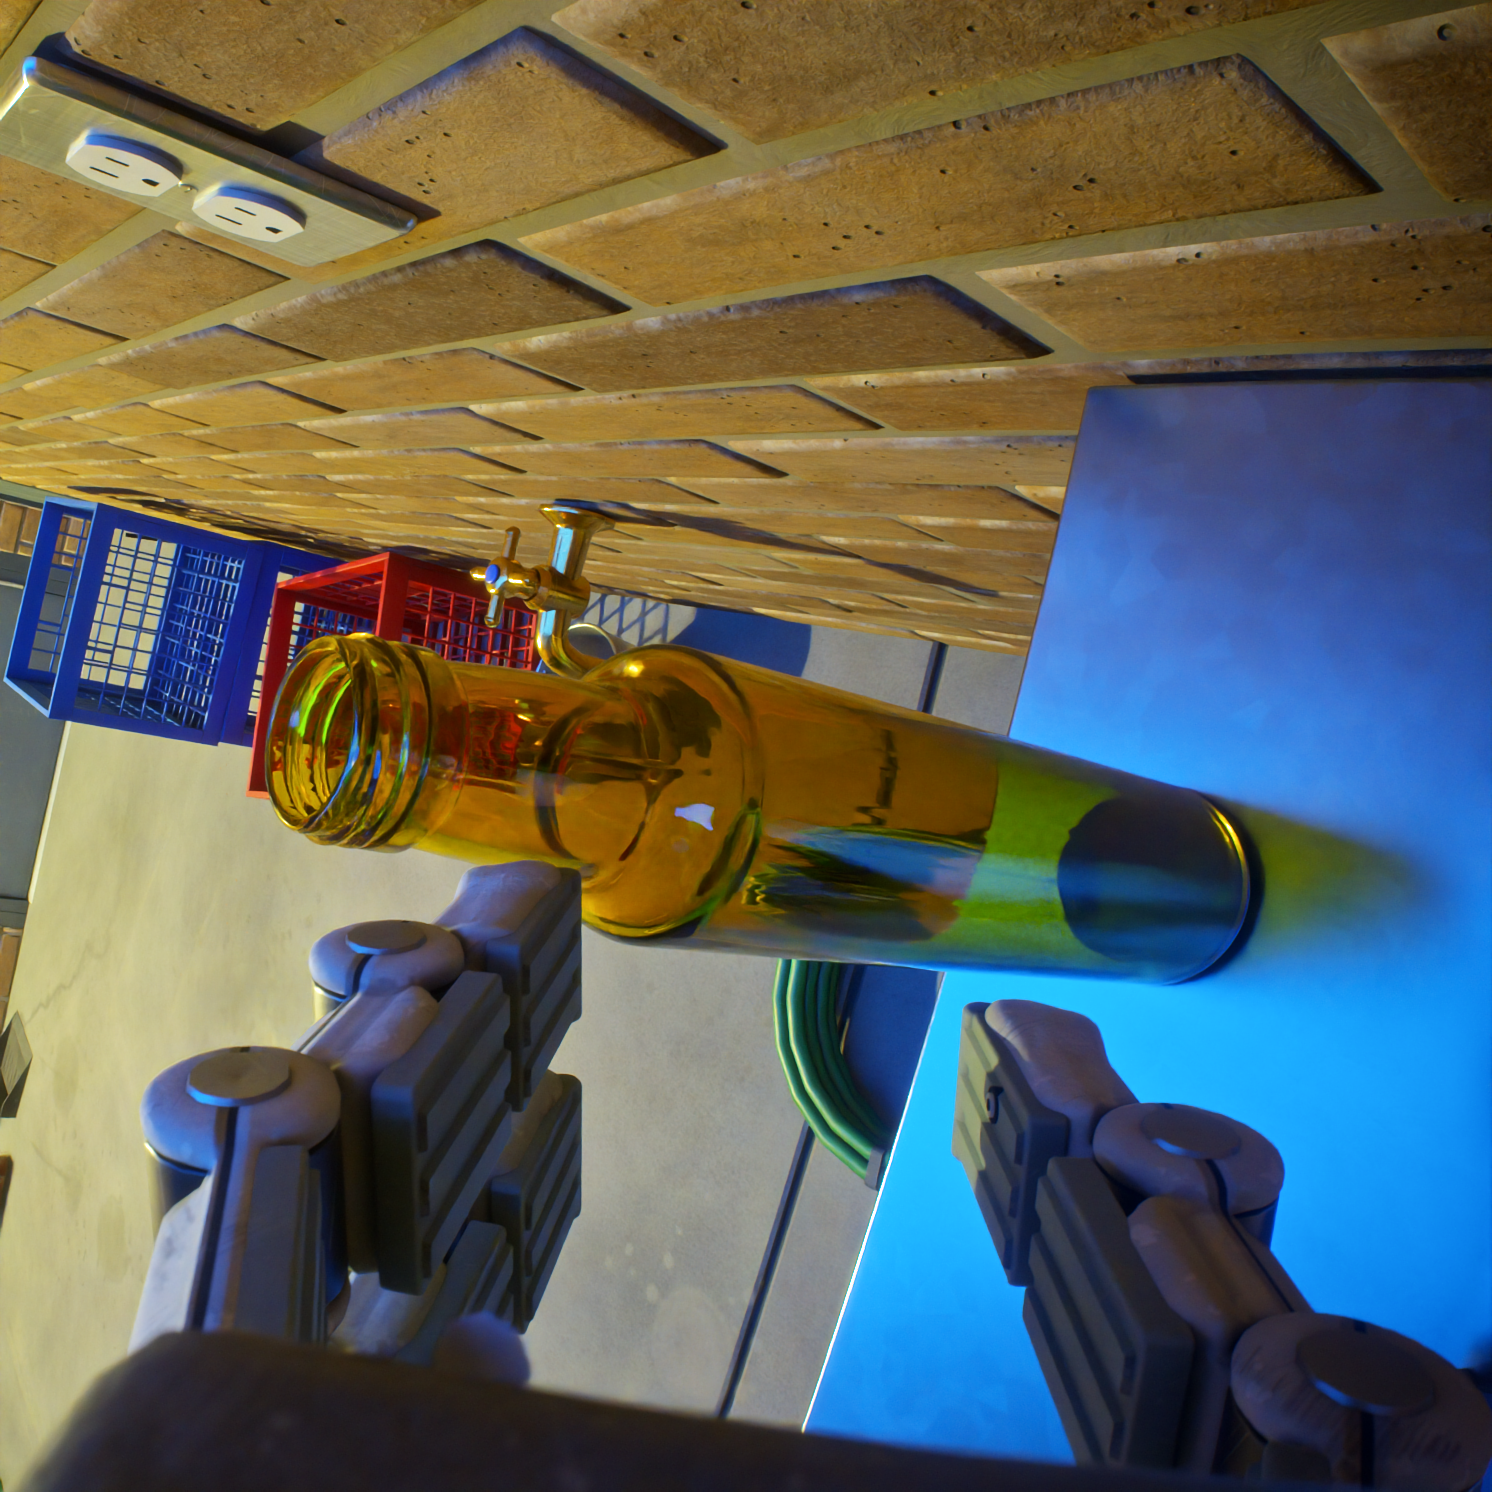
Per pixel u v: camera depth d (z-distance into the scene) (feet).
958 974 1.056
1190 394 0.954
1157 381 1.011
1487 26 0.456
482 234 1.128
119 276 1.598
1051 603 1.039
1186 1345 0.236
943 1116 1.041
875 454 1.546
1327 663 0.832
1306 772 0.834
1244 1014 0.842
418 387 1.869
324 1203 0.279
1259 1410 0.214
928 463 1.518
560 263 1.156
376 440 2.474
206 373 2.158
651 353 1.353
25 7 0.833
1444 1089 0.719
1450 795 0.748
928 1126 1.052
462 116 0.855
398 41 0.767
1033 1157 0.333
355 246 1.158
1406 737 0.778
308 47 0.804
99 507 5.768
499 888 0.421
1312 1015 0.801
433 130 0.892
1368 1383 0.209
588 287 1.208
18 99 0.958
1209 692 0.906
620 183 0.931
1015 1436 0.921
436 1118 0.294
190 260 1.444
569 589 2.742
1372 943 0.775
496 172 0.944
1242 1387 0.220
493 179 0.960
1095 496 1.017
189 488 4.787
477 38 0.755
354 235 1.125
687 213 0.941
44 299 1.870
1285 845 0.838
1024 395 1.155
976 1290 0.980
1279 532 0.876
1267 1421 0.212
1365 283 0.722
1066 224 0.780
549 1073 0.459
